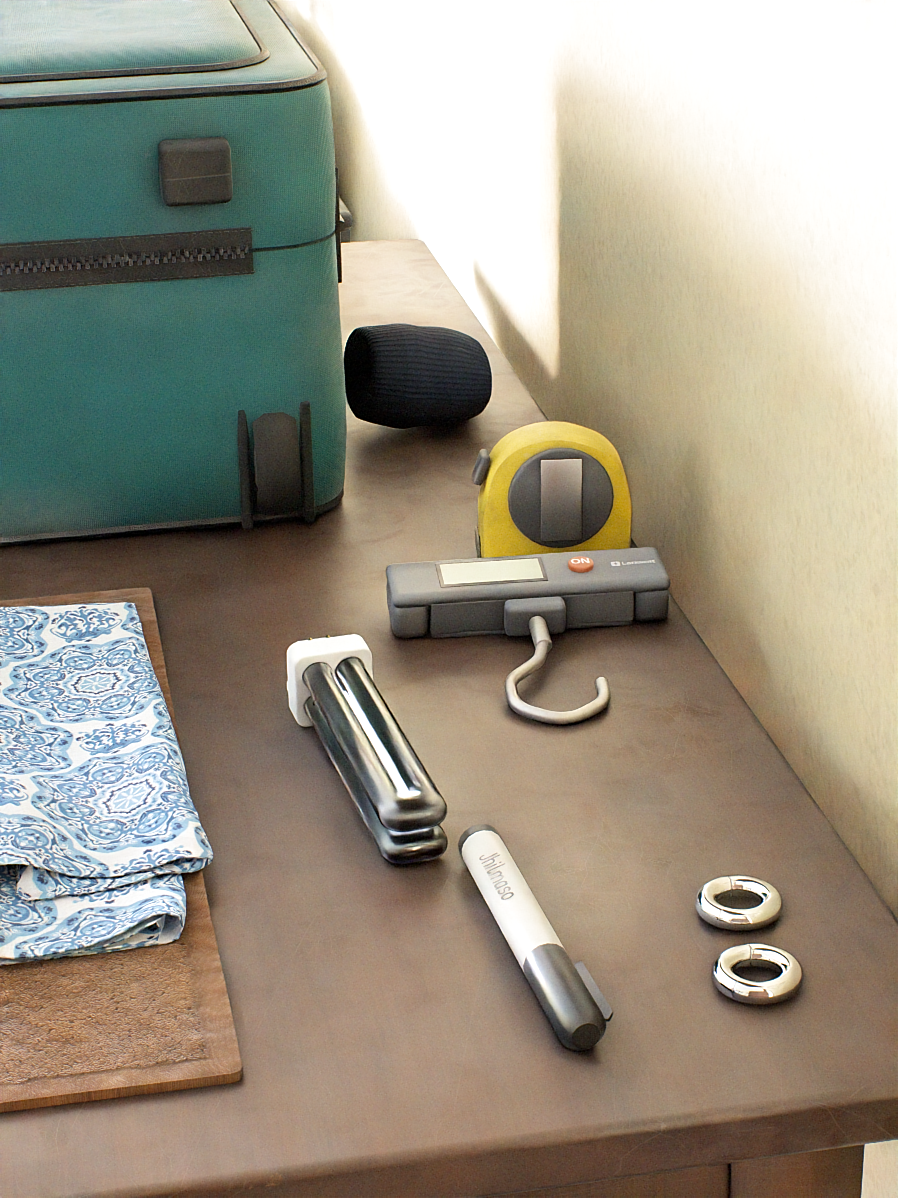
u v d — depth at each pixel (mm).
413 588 1072
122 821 899
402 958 832
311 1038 787
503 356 1468
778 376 1027
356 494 1250
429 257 1679
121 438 1174
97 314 1146
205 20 1219
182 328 1157
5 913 846
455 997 809
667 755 970
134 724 971
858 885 872
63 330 1146
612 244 1295
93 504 1186
